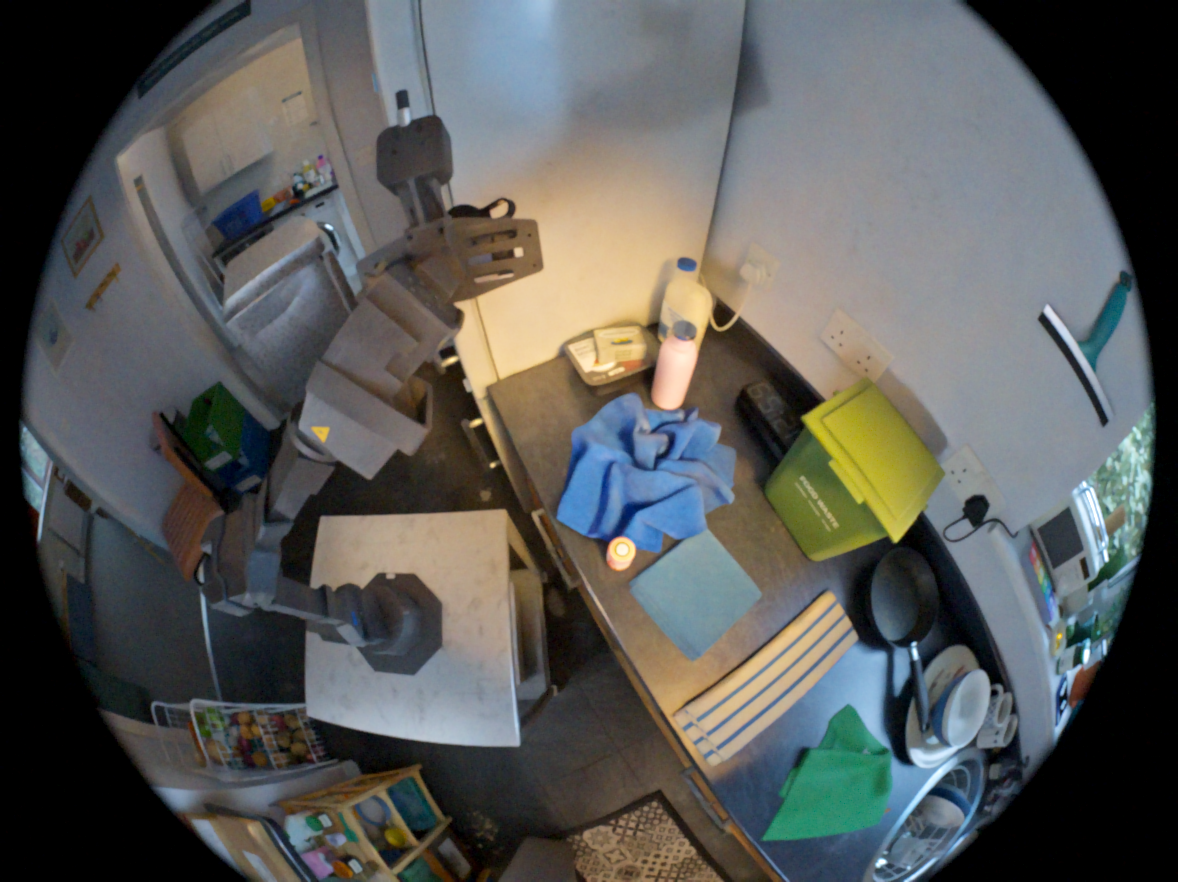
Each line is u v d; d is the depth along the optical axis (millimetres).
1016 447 290
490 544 672
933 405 438
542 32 294
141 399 986
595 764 955
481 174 441
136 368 876
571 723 1053
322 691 468
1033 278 189
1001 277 244
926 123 228
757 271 672
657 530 583
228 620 1098
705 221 715
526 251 251
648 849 707
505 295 639
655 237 694
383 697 484
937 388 421
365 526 681
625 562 506
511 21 266
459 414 1844
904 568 507
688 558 549
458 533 682
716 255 798
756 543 568
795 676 425
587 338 773
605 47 341
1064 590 175
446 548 664
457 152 397
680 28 334
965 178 225
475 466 1672
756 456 666
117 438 741
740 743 371
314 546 1400
